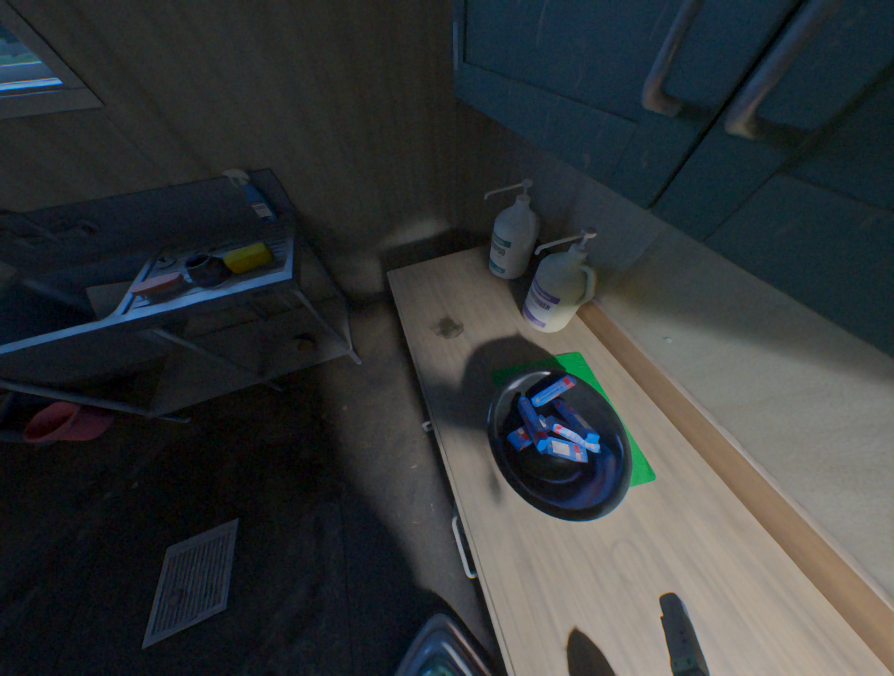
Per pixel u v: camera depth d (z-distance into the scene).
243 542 1.139
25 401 1.426
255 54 0.825
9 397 1.371
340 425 1.438
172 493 1.267
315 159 1.113
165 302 0.889
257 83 0.877
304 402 1.530
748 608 0.397
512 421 0.548
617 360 0.665
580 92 0.252
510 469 0.438
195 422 1.482
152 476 1.318
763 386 0.407
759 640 0.378
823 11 0.098
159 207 1.034
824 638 0.377
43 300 1.037
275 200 1.166
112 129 0.840
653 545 0.446
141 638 0.976
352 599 1.017
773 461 0.425
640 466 0.517
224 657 0.939
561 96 0.270
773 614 0.393
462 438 0.567
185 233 1.141
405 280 0.893
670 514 0.471
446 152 1.292
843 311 0.139
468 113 1.063
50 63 0.703
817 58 0.123
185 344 1.023
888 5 0.104
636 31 0.193
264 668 0.919
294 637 0.962
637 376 0.619
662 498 0.487
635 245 0.538
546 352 0.693
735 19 0.143
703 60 0.160
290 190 1.174
